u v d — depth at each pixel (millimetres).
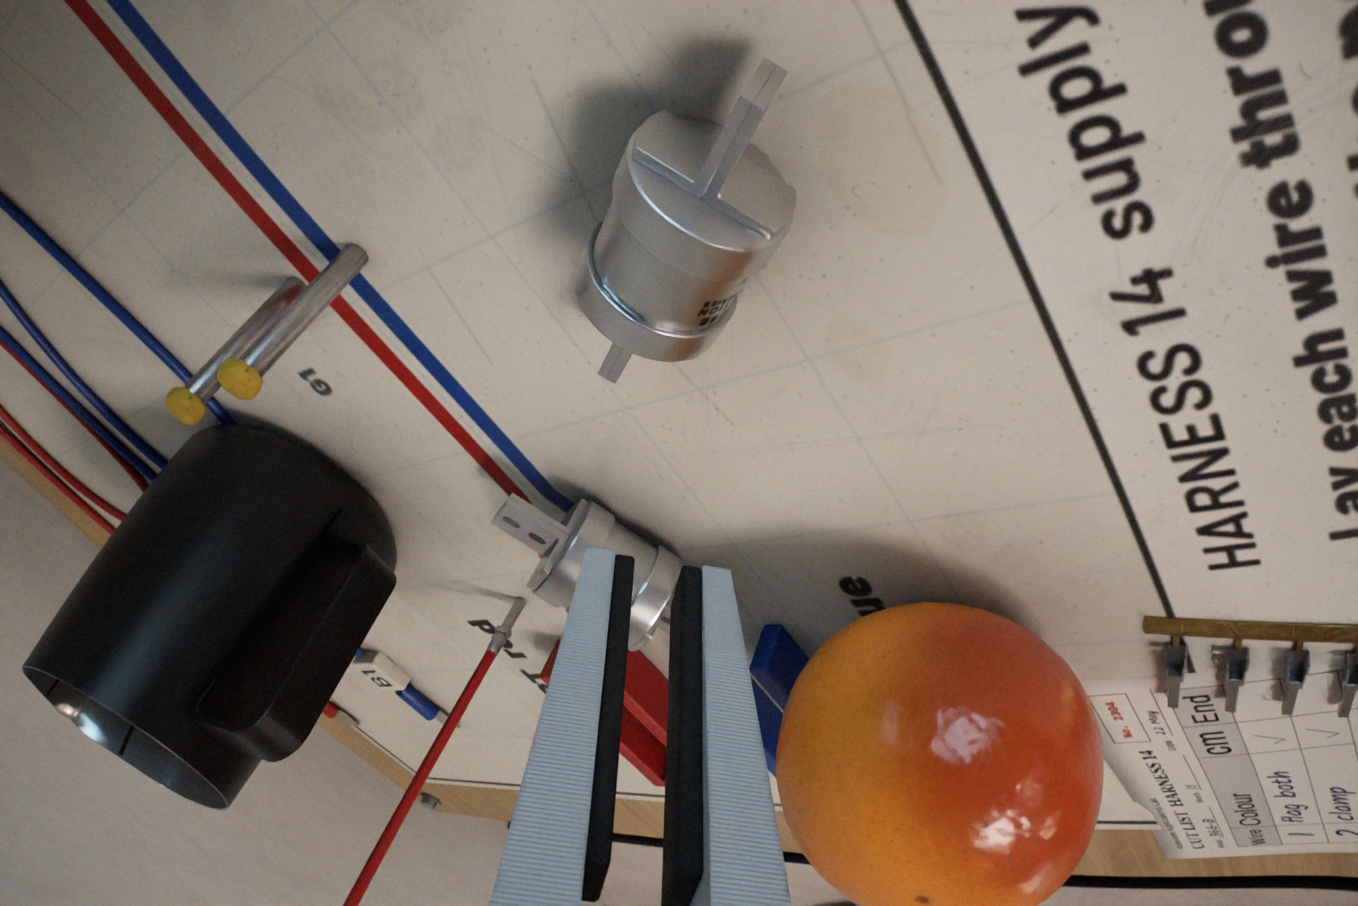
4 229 257
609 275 156
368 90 177
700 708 77
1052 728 187
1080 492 190
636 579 238
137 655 231
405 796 260
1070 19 126
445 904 572
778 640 262
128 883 428
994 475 194
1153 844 286
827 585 243
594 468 241
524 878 61
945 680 191
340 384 253
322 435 276
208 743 237
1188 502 182
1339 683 202
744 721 76
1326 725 214
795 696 217
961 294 165
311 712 228
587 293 161
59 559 432
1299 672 203
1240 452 168
